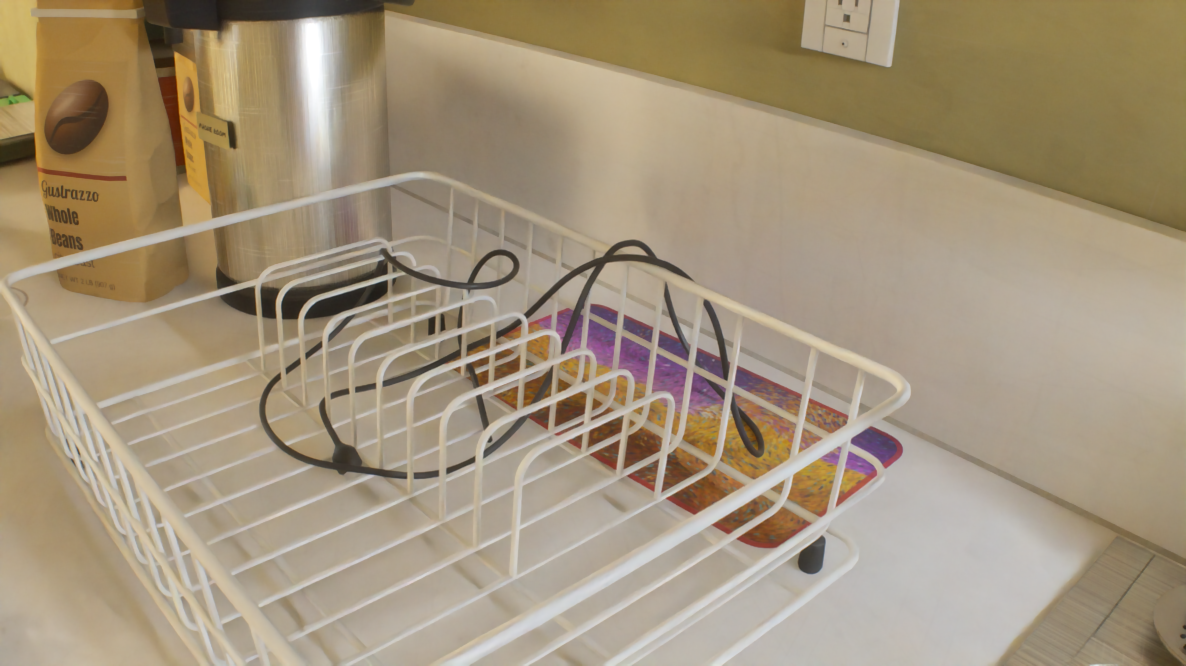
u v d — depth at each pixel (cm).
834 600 51.9
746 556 51.9
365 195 78.4
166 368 71.3
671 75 77.3
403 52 100.4
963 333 62.3
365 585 51.7
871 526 57.8
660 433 62.0
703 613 47.6
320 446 63.3
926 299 63.7
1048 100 55.7
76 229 79.0
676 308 81.4
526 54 86.3
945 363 63.9
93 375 69.8
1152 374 53.4
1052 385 58.5
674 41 76.1
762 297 74.2
